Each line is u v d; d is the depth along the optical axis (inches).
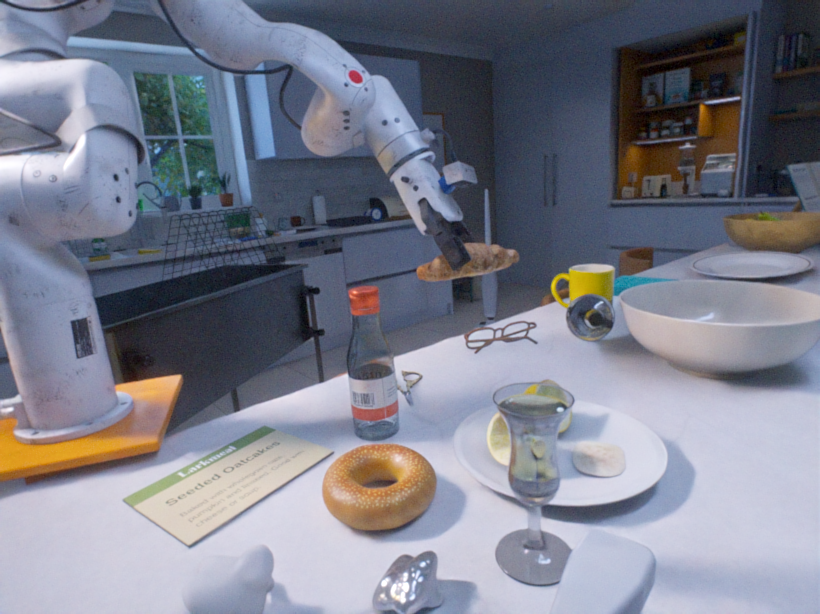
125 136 21.95
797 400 22.61
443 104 191.46
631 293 30.03
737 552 14.13
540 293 199.82
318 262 140.15
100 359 23.35
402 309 162.49
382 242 153.41
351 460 18.05
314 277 140.03
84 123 20.22
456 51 190.61
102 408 23.36
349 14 146.77
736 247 62.76
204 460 21.04
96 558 15.84
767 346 22.28
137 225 128.18
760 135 146.30
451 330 159.79
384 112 27.70
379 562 14.83
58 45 22.23
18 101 20.36
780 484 16.92
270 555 13.35
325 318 144.29
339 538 15.98
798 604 12.32
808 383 24.19
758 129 144.52
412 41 175.69
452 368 29.66
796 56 141.65
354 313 21.02
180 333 62.41
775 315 27.92
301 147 142.31
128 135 22.21
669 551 14.38
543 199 198.44
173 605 13.78
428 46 181.74
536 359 30.08
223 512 17.47
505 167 209.52
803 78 146.78
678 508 16.15
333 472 17.36
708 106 160.92
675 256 163.80
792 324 21.72
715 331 22.63
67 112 20.59
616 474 17.57
